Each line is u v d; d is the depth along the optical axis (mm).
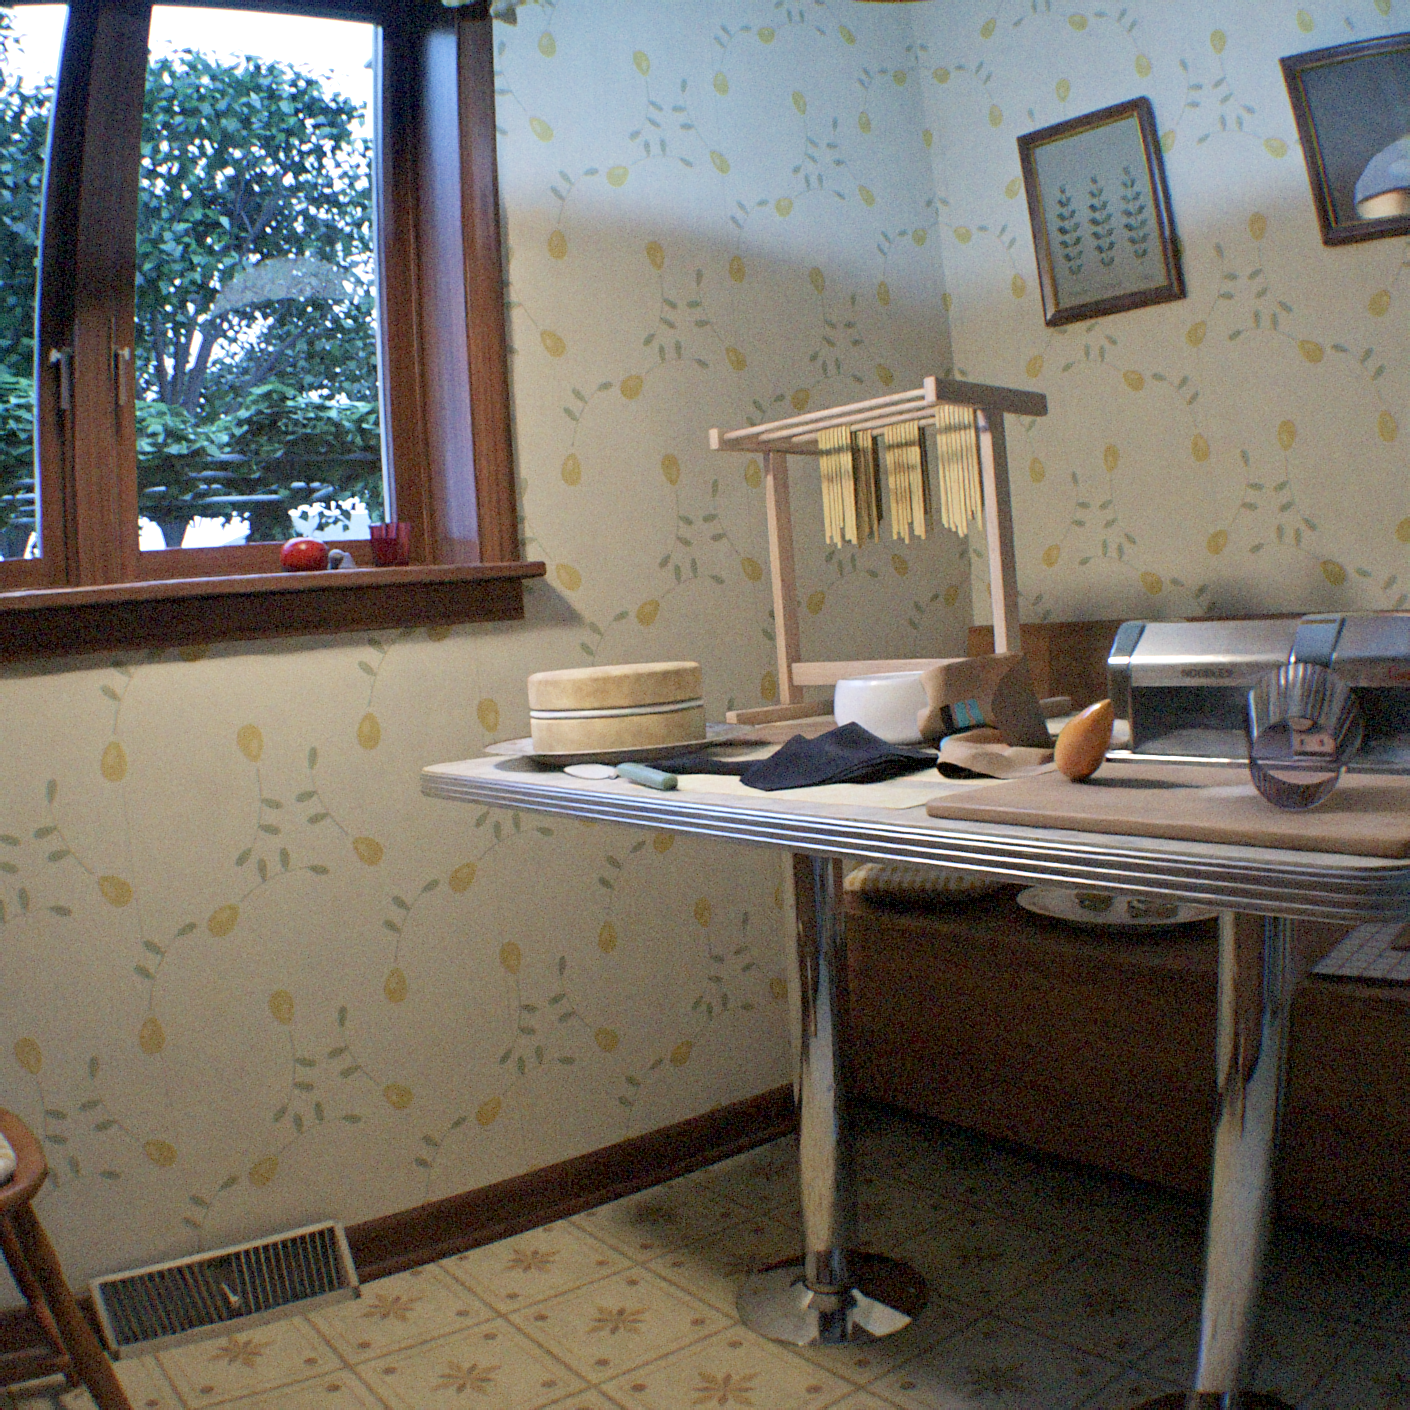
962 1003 1930
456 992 1787
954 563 2416
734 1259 1705
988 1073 1897
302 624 1625
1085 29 2024
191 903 1550
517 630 1840
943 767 1084
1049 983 1787
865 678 1431
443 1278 1682
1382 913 592
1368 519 1765
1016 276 2259
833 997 1500
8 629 1386
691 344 2023
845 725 1224
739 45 2076
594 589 1920
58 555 1586
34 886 1422
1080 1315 1441
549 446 1866
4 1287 1364
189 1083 1543
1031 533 2315
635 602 1966
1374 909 596
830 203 2211
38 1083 1416
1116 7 1958
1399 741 855
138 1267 1485
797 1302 1536
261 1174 1601
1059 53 2083
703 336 2037
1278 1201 1038
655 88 1967
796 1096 1532
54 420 1572
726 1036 2092
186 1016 1543
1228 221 1879
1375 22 1549
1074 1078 1761
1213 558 2008
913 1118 2145
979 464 1582
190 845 1549
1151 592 2117
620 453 1943
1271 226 1815
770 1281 1610
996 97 2222
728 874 2087
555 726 1405
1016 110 2190
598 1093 1937
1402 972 1381
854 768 1096
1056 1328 1419
